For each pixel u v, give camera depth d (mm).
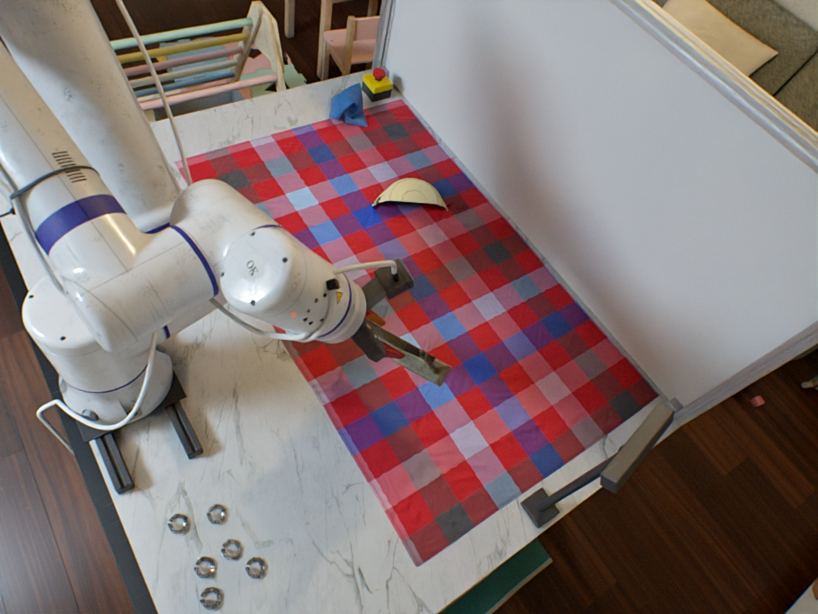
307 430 1174
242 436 1143
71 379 953
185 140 1539
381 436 1195
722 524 2071
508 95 1426
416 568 1071
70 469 1772
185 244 662
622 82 1148
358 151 1636
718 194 1072
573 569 1889
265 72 2927
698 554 1994
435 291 1421
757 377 1119
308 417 1189
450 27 1506
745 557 2020
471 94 1539
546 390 1327
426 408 1248
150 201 911
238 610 982
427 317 1375
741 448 2257
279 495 1096
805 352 2310
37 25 763
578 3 1162
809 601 1788
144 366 1023
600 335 1442
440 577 1070
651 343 1352
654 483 2108
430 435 1216
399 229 1508
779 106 925
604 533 1973
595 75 1194
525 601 1809
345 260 1421
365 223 1497
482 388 1299
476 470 1193
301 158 1581
